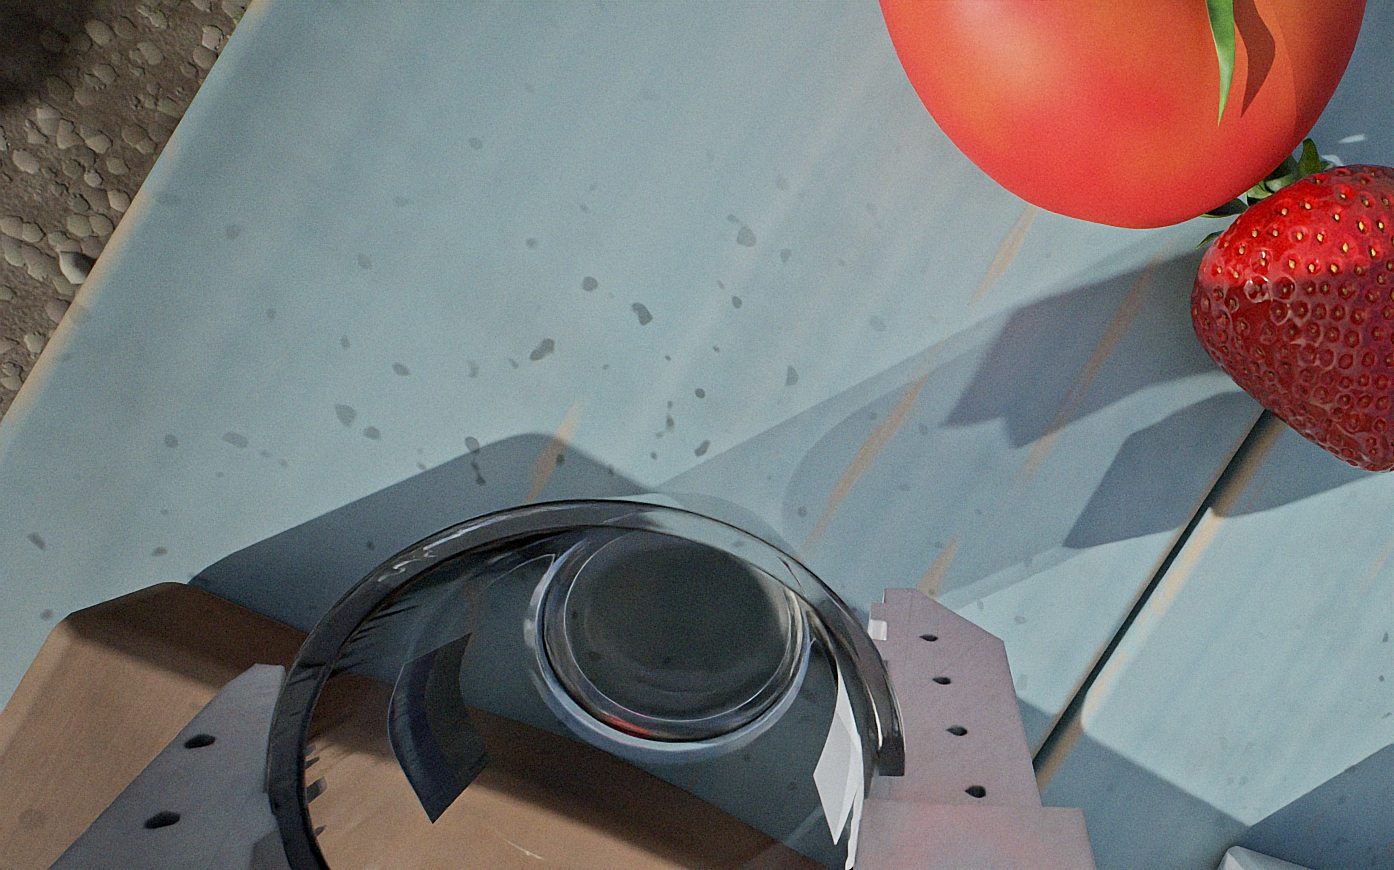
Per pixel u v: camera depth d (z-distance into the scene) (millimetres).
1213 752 166
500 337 114
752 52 115
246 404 107
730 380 124
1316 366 118
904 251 127
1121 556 150
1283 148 104
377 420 112
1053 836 67
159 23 630
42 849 96
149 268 102
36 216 634
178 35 634
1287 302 116
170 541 108
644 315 119
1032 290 134
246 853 64
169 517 108
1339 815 180
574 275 115
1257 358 123
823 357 127
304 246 105
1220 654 161
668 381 121
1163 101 92
